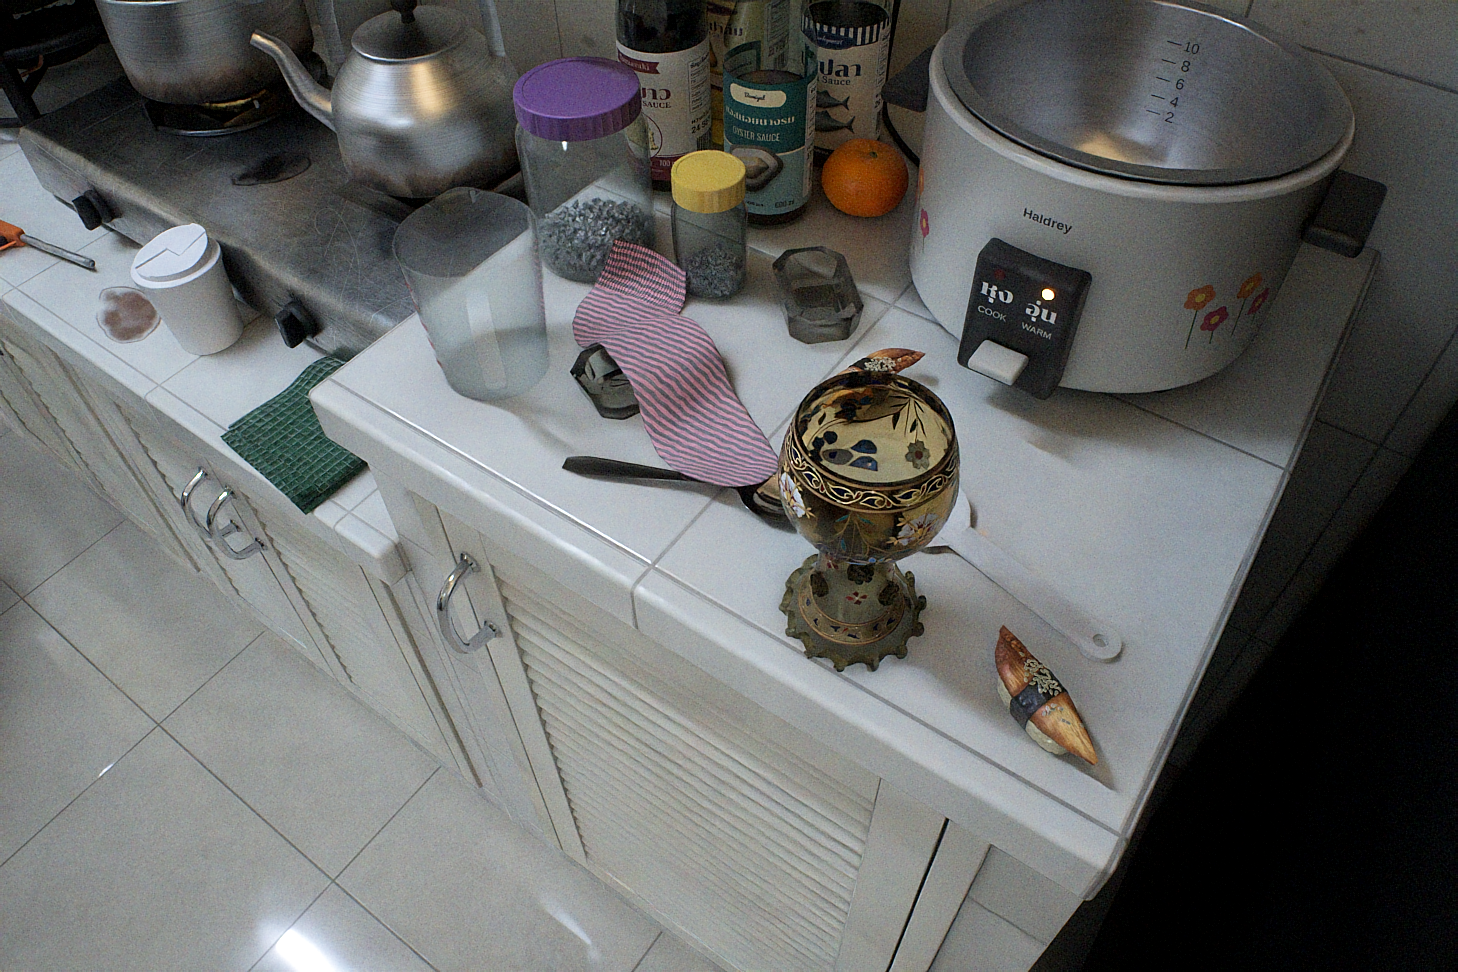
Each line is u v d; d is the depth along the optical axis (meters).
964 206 0.636
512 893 1.327
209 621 1.616
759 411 0.706
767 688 0.588
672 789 0.887
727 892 0.987
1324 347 0.740
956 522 0.631
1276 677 0.935
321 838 1.379
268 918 1.307
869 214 0.832
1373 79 0.743
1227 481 0.656
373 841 1.375
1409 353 0.859
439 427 0.702
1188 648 0.575
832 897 0.823
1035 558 0.619
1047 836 0.509
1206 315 0.621
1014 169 0.586
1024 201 0.594
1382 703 0.549
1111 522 0.636
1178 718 0.547
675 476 0.655
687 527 0.640
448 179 0.988
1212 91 0.716
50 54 1.359
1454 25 0.689
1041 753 0.535
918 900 0.711
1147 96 0.749
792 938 0.972
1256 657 1.198
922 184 0.690
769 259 0.818
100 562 1.698
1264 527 0.632
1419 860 0.386
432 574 0.901
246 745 1.472
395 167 0.975
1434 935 0.339
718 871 0.967
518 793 1.260
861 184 0.814
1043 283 0.603
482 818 1.396
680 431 0.690
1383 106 0.751
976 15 0.685
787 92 0.749
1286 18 0.753
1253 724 0.928
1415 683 0.508
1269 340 0.746
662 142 0.836
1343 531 1.014
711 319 0.771
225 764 1.452
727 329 0.763
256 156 1.133
